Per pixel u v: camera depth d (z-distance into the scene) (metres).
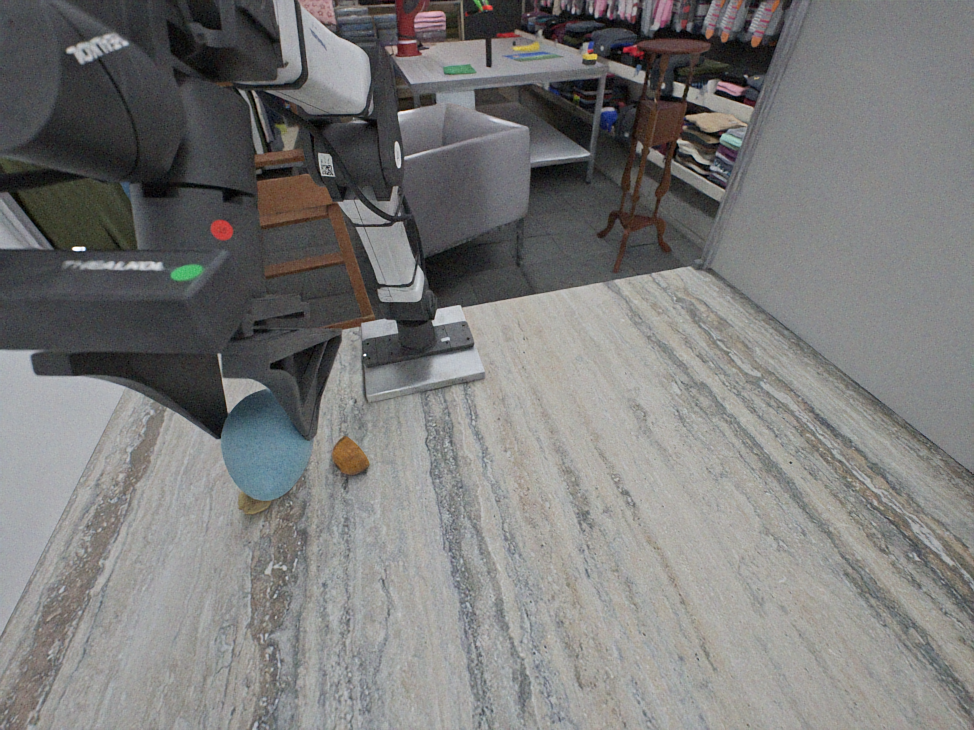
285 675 0.432
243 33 0.199
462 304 2.148
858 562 0.496
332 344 0.288
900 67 0.563
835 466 0.589
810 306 0.755
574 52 3.953
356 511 0.561
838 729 0.390
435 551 0.520
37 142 0.136
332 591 0.489
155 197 0.205
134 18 0.166
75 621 0.475
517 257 2.363
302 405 0.273
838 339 0.717
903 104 0.568
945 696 0.405
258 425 0.275
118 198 1.347
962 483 0.565
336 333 0.278
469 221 1.990
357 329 0.846
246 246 0.223
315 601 0.482
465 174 1.838
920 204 0.572
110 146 0.155
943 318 0.572
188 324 0.140
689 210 2.525
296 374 0.261
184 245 0.204
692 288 0.916
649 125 1.928
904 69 0.560
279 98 3.231
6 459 0.511
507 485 0.583
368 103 0.394
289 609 0.477
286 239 2.733
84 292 0.134
